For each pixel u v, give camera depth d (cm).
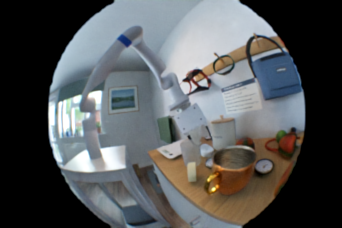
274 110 16.7
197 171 20.2
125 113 142.1
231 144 27.3
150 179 100.1
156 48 107.8
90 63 63.7
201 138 54.5
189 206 12.7
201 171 19.7
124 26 39.9
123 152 33.4
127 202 41.0
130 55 104.7
